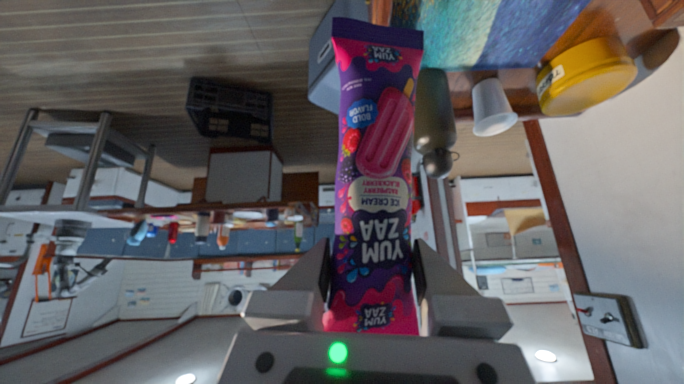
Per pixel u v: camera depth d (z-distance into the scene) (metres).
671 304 0.366
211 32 1.166
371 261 0.115
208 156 2.383
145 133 1.957
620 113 0.423
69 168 2.505
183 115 1.759
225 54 1.286
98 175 2.432
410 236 0.126
